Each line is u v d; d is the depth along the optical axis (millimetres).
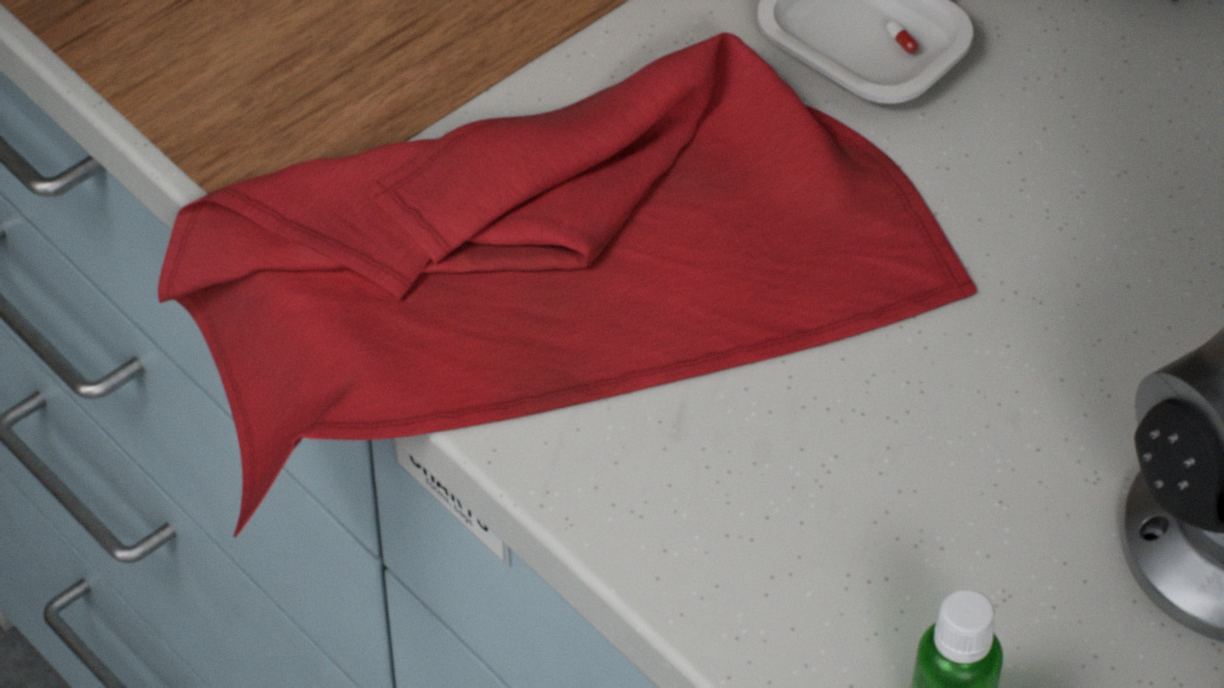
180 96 1433
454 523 1403
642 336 1341
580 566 1267
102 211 1548
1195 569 1243
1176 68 1446
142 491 1763
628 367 1330
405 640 1546
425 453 1326
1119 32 1461
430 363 1332
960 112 1428
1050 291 1360
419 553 1460
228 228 1377
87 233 1586
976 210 1390
